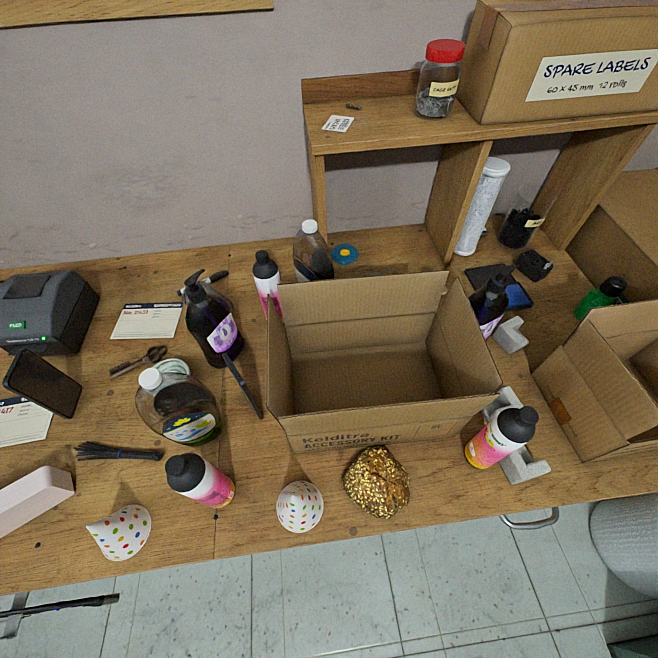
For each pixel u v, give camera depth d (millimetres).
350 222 1000
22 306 718
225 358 573
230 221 943
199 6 576
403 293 631
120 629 1162
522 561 1237
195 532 572
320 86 683
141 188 831
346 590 1202
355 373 732
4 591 535
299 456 640
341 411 454
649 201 854
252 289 886
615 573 1192
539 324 798
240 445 655
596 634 1122
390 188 923
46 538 574
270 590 1208
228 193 873
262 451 647
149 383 471
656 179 909
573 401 613
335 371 736
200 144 766
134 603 1200
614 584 1194
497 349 762
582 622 1139
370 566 1240
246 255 961
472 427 662
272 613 1172
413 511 581
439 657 1099
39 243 920
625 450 560
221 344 689
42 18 564
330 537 563
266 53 647
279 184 872
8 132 700
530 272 869
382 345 770
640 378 707
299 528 561
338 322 681
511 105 605
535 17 519
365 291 618
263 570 1242
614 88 600
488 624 1141
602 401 551
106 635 1154
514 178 946
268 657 1110
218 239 988
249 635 1142
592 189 808
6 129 695
